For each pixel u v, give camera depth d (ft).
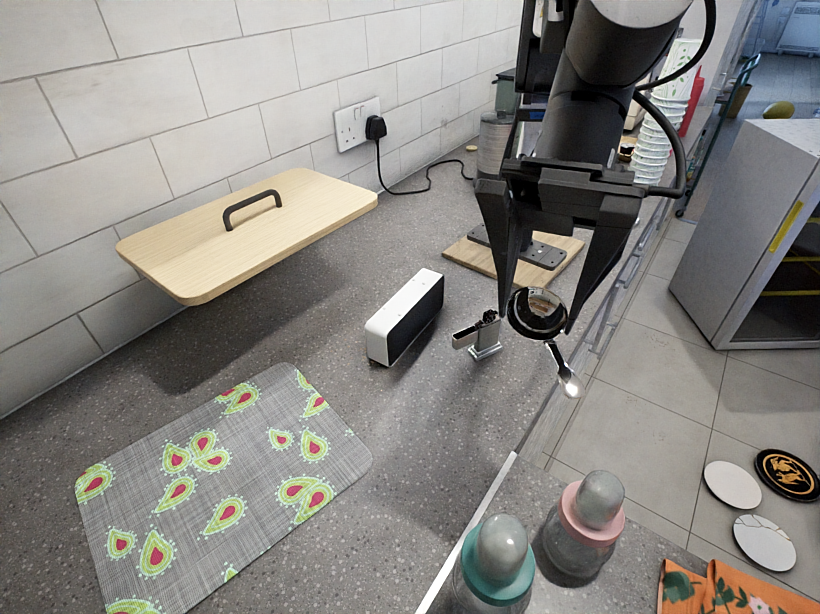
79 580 1.429
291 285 2.676
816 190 4.530
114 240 2.078
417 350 2.217
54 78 1.675
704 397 5.543
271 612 1.349
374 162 3.463
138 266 1.807
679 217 9.164
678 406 5.448
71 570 1.453
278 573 1.435
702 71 5.201
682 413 5.365
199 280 1.714
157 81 1.978
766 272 5.230
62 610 1.362
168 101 2.048
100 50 1.762
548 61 1.736
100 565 1.458
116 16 1.763
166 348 2.275
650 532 1.503
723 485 4.613
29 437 1.867
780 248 5.005
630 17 0.728
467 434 1.828
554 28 1.023
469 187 3.695
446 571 1.425
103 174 1.937
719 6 4.804
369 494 1.637
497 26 4.235
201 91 2.156
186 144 2.193
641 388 5.684
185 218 2.123
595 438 5.129
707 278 6.255
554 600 1.354
